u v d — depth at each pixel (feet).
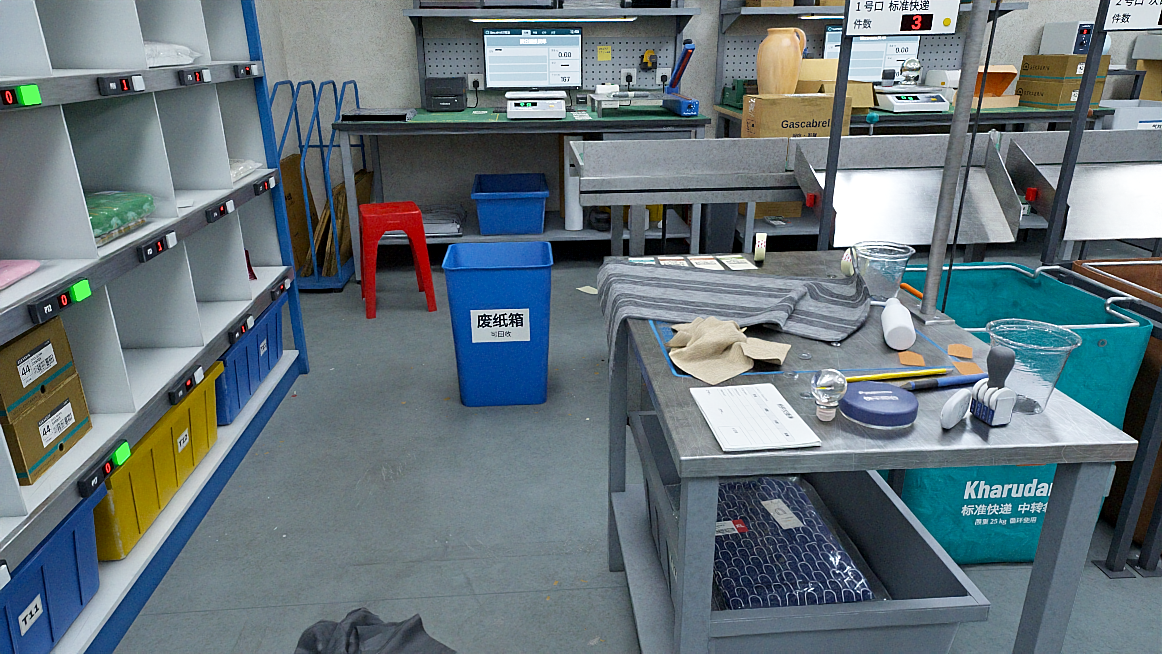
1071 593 3.003
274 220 8.630
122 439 5.027
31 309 4.178
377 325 10.836
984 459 2.709
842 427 2.825
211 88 6.912
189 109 6.963
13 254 4.912
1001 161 6.963
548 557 5.964
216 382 7.147
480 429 7.923
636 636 5.178
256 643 5.160
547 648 5.083
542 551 6.034
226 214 6.792
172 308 6.354
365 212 10.863
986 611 3.398
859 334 3.704
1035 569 3.069
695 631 2.949
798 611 3.338
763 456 2.645
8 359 4.344
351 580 5.737
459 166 14.639
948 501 5.573
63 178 4.769
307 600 5.541
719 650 3.438
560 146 13.832
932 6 5.876
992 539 5.724
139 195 5.758
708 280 4.495
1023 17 14.405
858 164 7.245
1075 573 2.970
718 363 3.371
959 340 3.623
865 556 4.382
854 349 3.527
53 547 4.525
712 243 12.917
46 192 4.791
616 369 5.205
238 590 5.653
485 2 12.306
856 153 7.206
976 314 6.817
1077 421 2.864
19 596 4.321
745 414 2.897
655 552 4.905
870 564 4.322
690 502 2.739
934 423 2.852
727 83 14.332
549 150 14.649
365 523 6.405
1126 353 5.241
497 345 8.117
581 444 7.614
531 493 6.801
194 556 6.031
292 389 8.872
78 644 4.742
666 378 3.240
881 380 3.208
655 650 4.128
